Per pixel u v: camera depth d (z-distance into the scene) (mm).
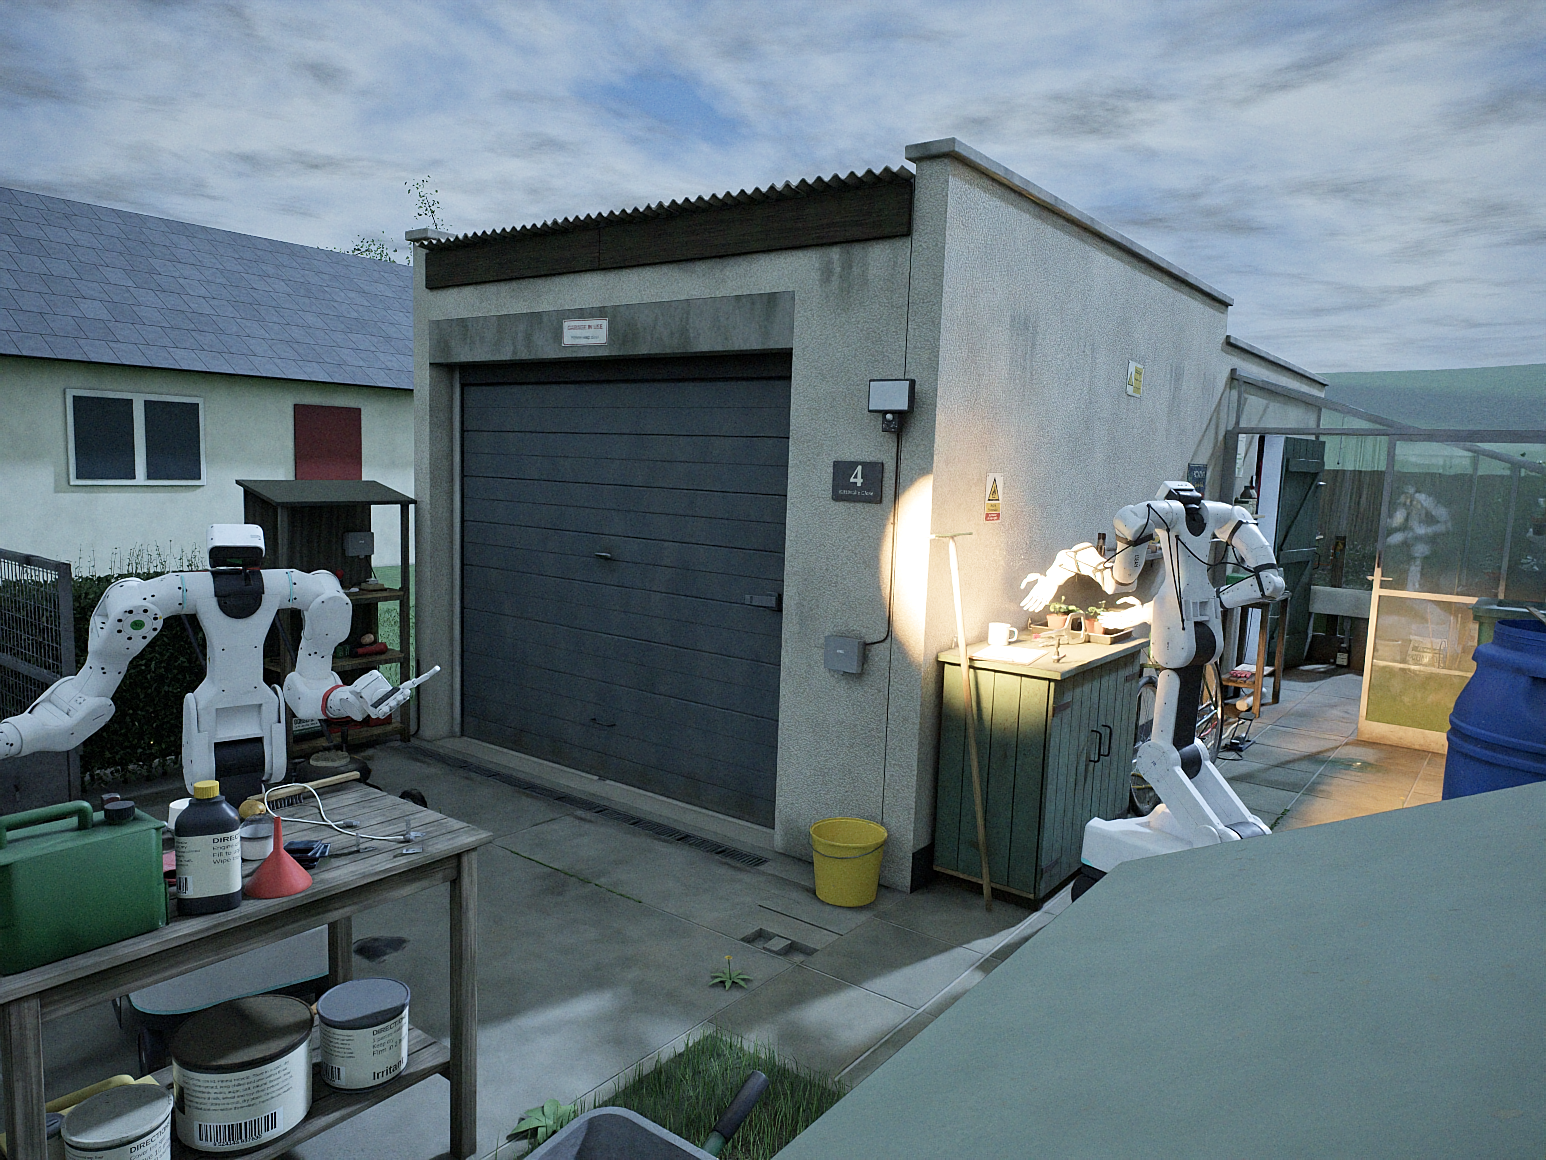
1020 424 4322
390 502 5465
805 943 3517
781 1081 2725
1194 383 6238
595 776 5216
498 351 5165
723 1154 2417
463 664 5806
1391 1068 223
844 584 4031
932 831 4057
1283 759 6041
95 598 4661
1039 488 4547
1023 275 4199
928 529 3793
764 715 4537
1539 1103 192
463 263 5243
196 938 1838
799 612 4171
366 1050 2241
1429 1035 232
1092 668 3979
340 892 2075
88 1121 1884
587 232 4699
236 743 2675
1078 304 4686
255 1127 2046
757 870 4125
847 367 3949
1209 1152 214
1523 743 2930
